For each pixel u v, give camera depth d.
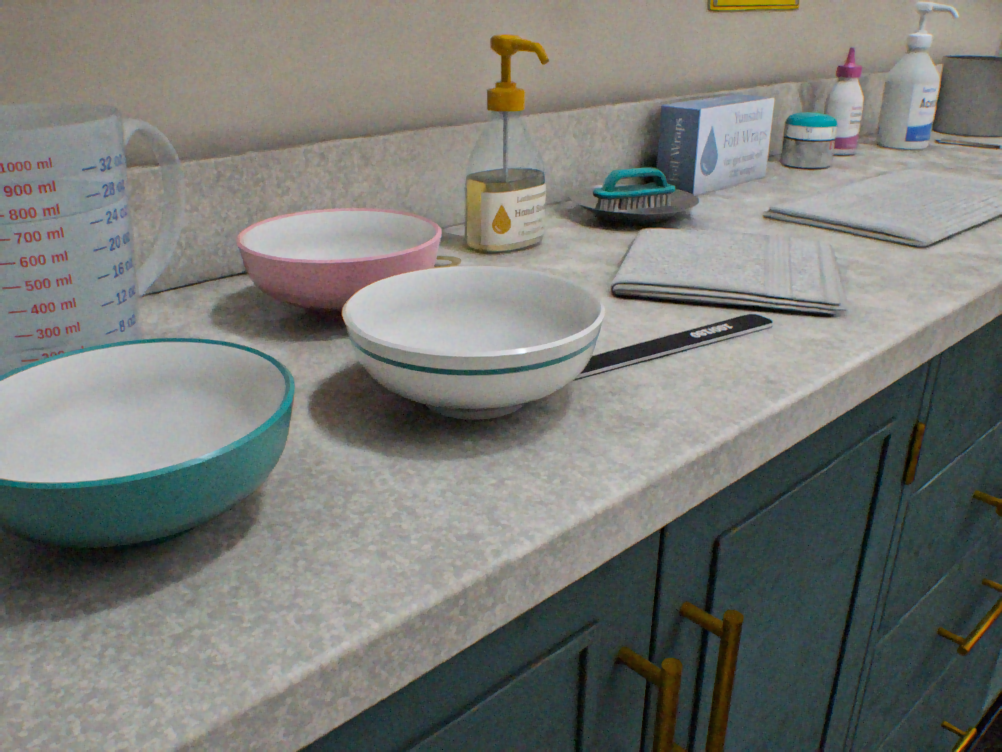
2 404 0.373
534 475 0.406
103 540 0.313
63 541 0.312
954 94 1.322
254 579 0.334
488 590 0.345
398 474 0.406
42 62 0.568
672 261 0.666
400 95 0.766
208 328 0.576
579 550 0.381
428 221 0.622
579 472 0.408
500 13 0.814
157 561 0.344
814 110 1.195
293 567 0.341
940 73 1.438
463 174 0.804
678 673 0.447
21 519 0.306
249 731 0.281
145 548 0.352
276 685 0.285
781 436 0.486
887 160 1.136
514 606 0.361
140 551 0.350
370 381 0.500
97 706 0.274
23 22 0.553
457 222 0.817
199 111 0.649
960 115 1.323
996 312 0.690
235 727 0.277
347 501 0.385
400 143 0.746
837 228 0.805
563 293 0.500
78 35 0.578
